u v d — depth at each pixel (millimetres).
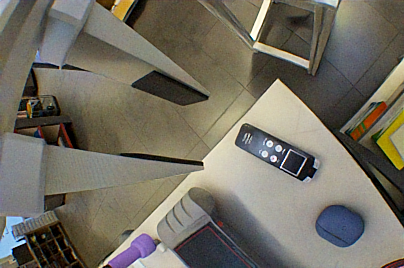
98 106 1848
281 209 219
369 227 167
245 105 1133
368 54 758
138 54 59
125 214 1889
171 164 70
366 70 780
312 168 186
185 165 76
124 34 55
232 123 1188
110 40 51
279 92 203
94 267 2896
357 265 174
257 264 204
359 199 172
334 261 190
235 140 224
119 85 1638
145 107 1509
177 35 1282
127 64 63
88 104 1953
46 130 1964
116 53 56
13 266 2300
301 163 191
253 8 1009
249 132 214
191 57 1255
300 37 920
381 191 660
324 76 898
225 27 1112
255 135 212
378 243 161
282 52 862
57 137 2173
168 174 68
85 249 2892
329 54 863
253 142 214
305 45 916
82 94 2007
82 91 2001
